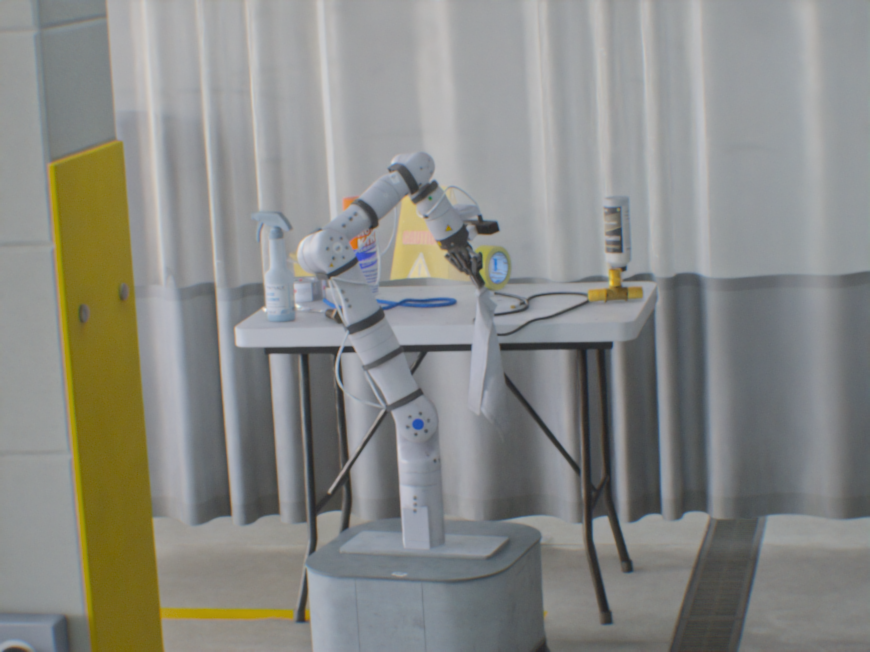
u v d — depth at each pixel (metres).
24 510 2.276
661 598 5.776
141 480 2.432
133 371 2.413
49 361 2.240
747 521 6.425
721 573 5.957
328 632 5.126
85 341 2.274
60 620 2.268
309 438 5.696
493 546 5.191
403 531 5.212
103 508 2.316
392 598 5.047
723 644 5.404
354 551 5.228
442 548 5.198
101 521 2.310
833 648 5.322
